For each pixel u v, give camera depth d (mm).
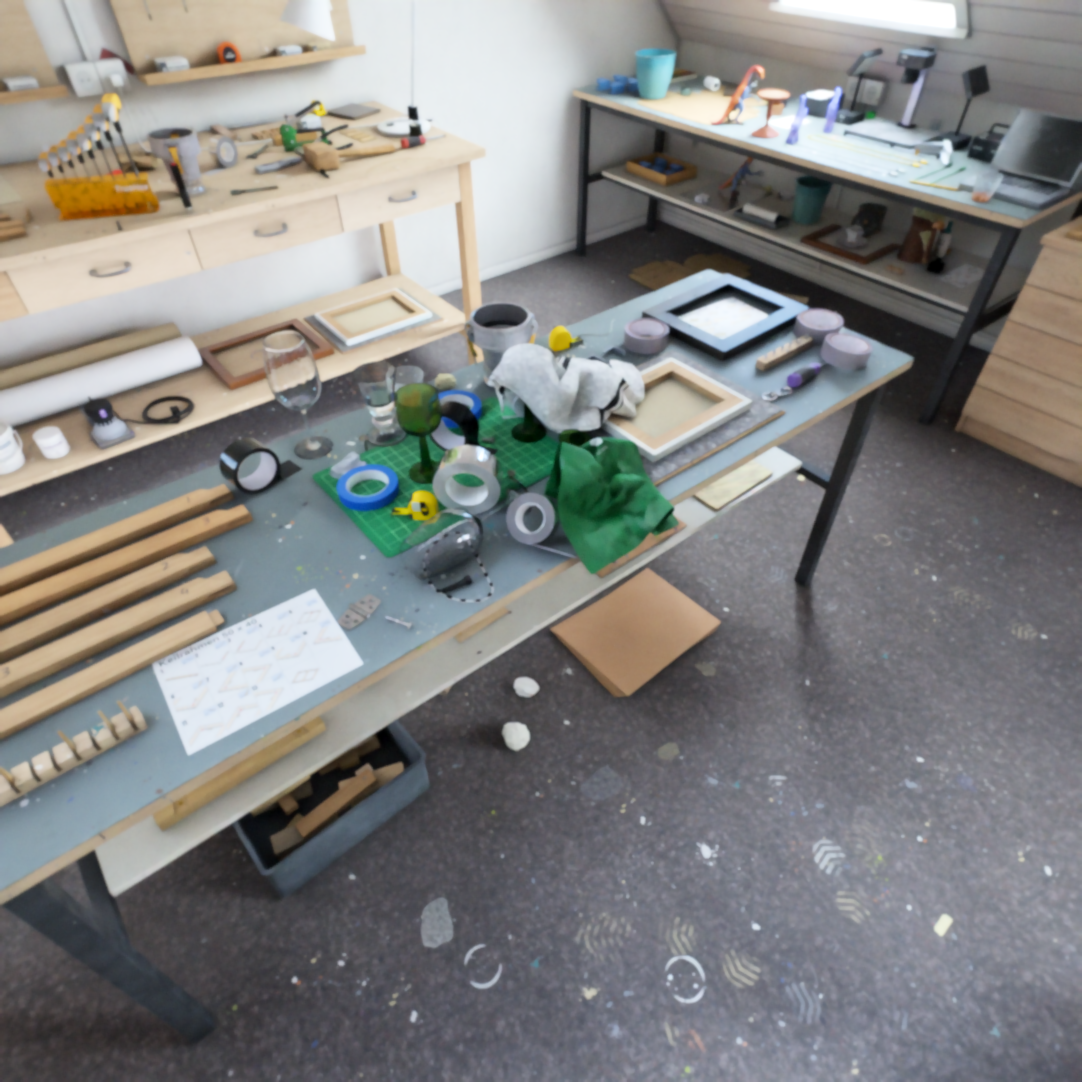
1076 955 1552
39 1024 1479
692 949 1554
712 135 3061
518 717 1959
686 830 1735
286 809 1739
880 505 2566
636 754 1878
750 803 1782
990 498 2587
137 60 2500
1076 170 2413
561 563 1262
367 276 3470
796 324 1811
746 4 3282
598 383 1465
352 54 2808
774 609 2226
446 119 3298
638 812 1767
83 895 1649
